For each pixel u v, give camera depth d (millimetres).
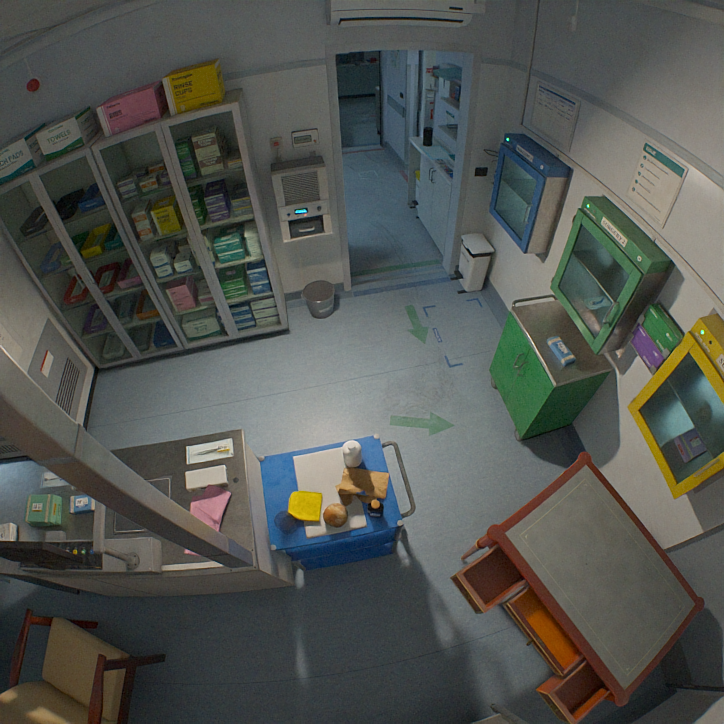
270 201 2679
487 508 2304
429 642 1802
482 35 1913
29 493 1442
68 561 1076
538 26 1651
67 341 2569
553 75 1747
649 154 1322
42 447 447
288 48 1822
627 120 1368
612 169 1610
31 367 2046
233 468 1588
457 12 1635
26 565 1139
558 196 2100
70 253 2064
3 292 1793
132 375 3029
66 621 1406
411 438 2641
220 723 1449
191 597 1953
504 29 1879
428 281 3615
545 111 1955
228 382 2966
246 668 1695
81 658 1255
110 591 1633
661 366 1413
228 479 1556
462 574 1453
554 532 1480
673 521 1539
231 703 1542
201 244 2356
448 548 2160
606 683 1016
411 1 1557
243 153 1955
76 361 2669
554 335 2132
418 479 2455
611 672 1038
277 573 1643
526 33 1785
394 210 4425
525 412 2322
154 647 1714
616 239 1568
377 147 5726
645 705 1306
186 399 2872
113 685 1215
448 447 2587
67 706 1038
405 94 4268
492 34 1908
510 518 1548
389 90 4831
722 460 1078
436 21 1688
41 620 1295
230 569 1309
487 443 2590
